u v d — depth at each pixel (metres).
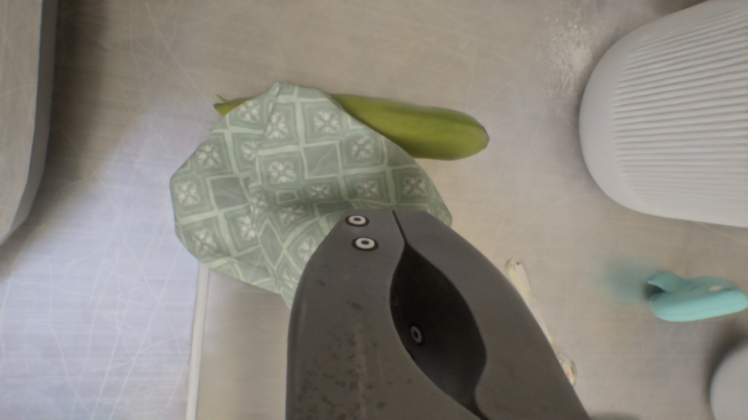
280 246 0.216
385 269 0.116
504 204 0.328
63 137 0.240
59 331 0.252
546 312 0.353
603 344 0.375
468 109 0.310
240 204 0.250
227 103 0.246
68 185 0.244
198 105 0.258
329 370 0.088
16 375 0.248
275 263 0.224
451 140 0.268
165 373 0.272
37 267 0.244
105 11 0.239
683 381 0.410
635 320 0.382
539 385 0.092
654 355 0.394
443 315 0.122
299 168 0.242
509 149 0.324
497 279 0.118
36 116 0.200
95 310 0.256
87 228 0.249
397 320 0.149
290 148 0.237
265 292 0.257
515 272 0.336
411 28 0.290
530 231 0.338
